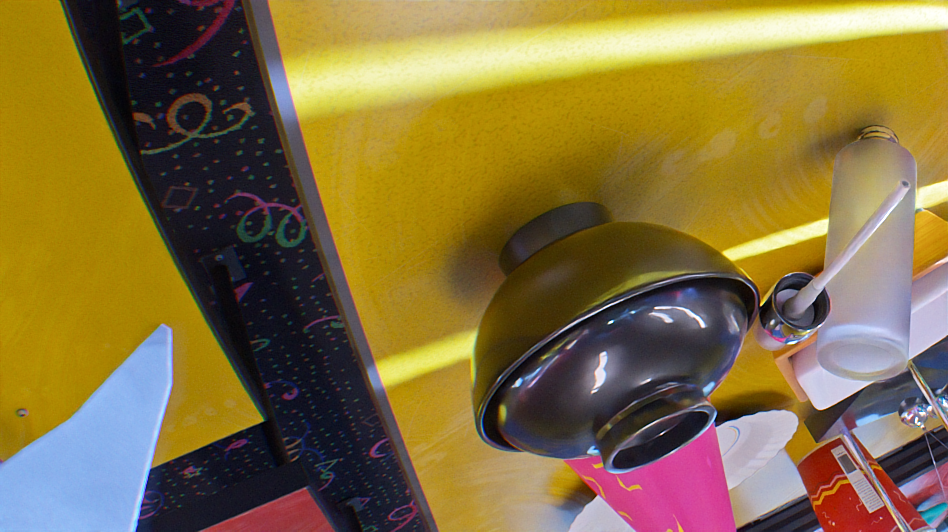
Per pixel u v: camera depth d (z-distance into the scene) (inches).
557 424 15.41
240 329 55.92
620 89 15.20
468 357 19.14
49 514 2.81
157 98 45.35
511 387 15.08
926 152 22.50
